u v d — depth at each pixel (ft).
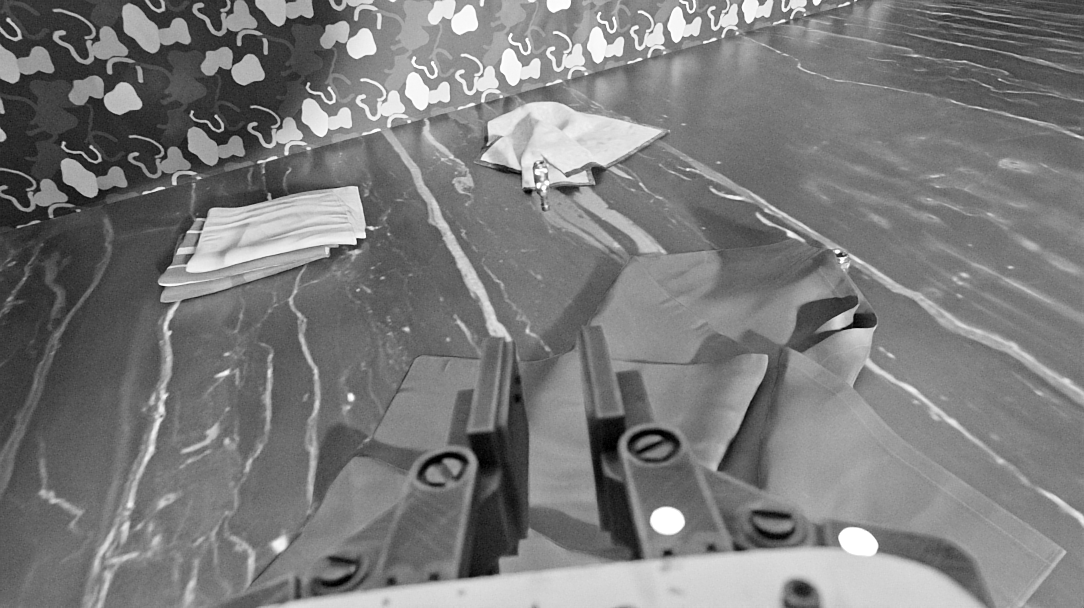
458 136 2.721
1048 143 1.978
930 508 1.016
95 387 1.585
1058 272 1.463
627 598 0.210
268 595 0.292
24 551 1.191
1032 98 2.270
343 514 1.132
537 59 3.057
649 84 2.957
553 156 2.203
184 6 2.348
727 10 3.357
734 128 2.400
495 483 0.337
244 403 1.459
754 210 1.876
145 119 2.499
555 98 2.969
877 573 0.209
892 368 1.284
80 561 1.156
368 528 0.317
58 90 2.329
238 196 2.490
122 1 2.263
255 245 1.909
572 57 3.129
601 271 1.716
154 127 2.528
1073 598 0.884
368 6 2.612
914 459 1.094
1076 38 2.716
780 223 1.798
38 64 2.262
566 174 2.169
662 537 0.263
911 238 1.652
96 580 1.118
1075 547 0.941
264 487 1.243
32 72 2.267
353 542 0.309
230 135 2.664
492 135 2.616
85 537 1.200
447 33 2.808
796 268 1.445
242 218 2.123
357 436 1.325
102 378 1.612
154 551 1.152
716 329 1.438
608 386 0.369
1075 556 0.930
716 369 1.293
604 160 2.294
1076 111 2.137
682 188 2.052
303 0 2.501
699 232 1.815
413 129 2.872
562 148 2.249
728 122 2.456
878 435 1.133
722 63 3.073
